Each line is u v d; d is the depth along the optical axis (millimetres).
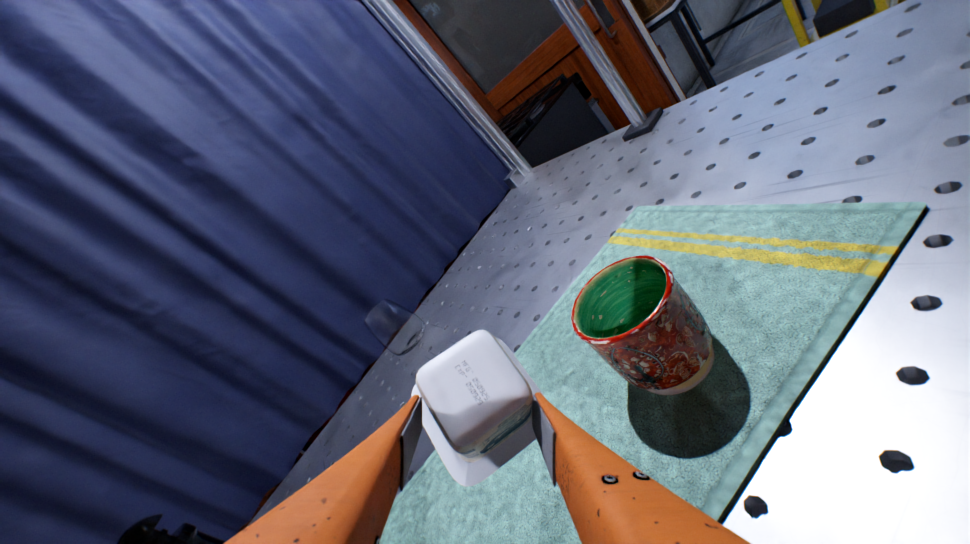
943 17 363
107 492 641
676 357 257
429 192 943
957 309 209
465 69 2148
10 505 592
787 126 415
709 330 278
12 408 588
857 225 278
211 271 721
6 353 583
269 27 777
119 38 672
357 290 851
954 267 223
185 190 716
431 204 955
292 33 812
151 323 675
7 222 588
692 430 261
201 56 728
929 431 185
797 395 231
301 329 802
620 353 260
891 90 354
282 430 791
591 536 91
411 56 912
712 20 3096
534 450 347
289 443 794
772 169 385
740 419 244
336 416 794
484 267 781
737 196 394
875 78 371
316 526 78
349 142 873
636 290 318
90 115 651
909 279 235
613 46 1548
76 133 629
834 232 287
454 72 2202
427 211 964
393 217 921
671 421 275
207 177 720
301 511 83
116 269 652
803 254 292
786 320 267
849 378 222
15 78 603
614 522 82
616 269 310
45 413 610
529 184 964
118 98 655
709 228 385
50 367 604
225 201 741
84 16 649
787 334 260
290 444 795
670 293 246
